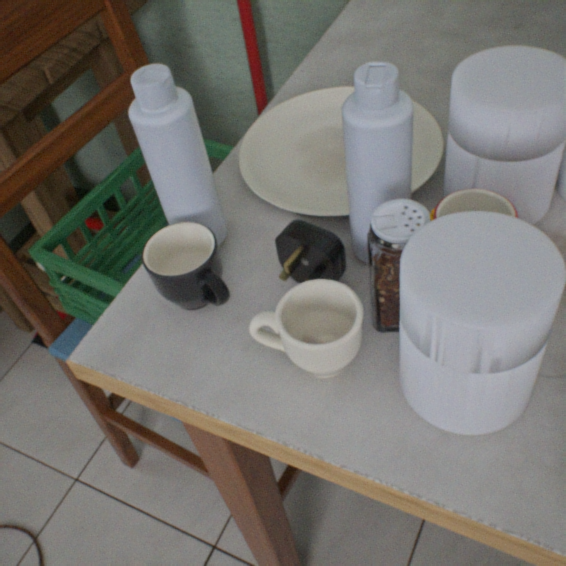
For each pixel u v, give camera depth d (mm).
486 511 397
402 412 449
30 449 1354
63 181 1530
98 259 990
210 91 1232
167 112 473
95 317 934
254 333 464
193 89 1249
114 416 1125
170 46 1194
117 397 1166
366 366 478
